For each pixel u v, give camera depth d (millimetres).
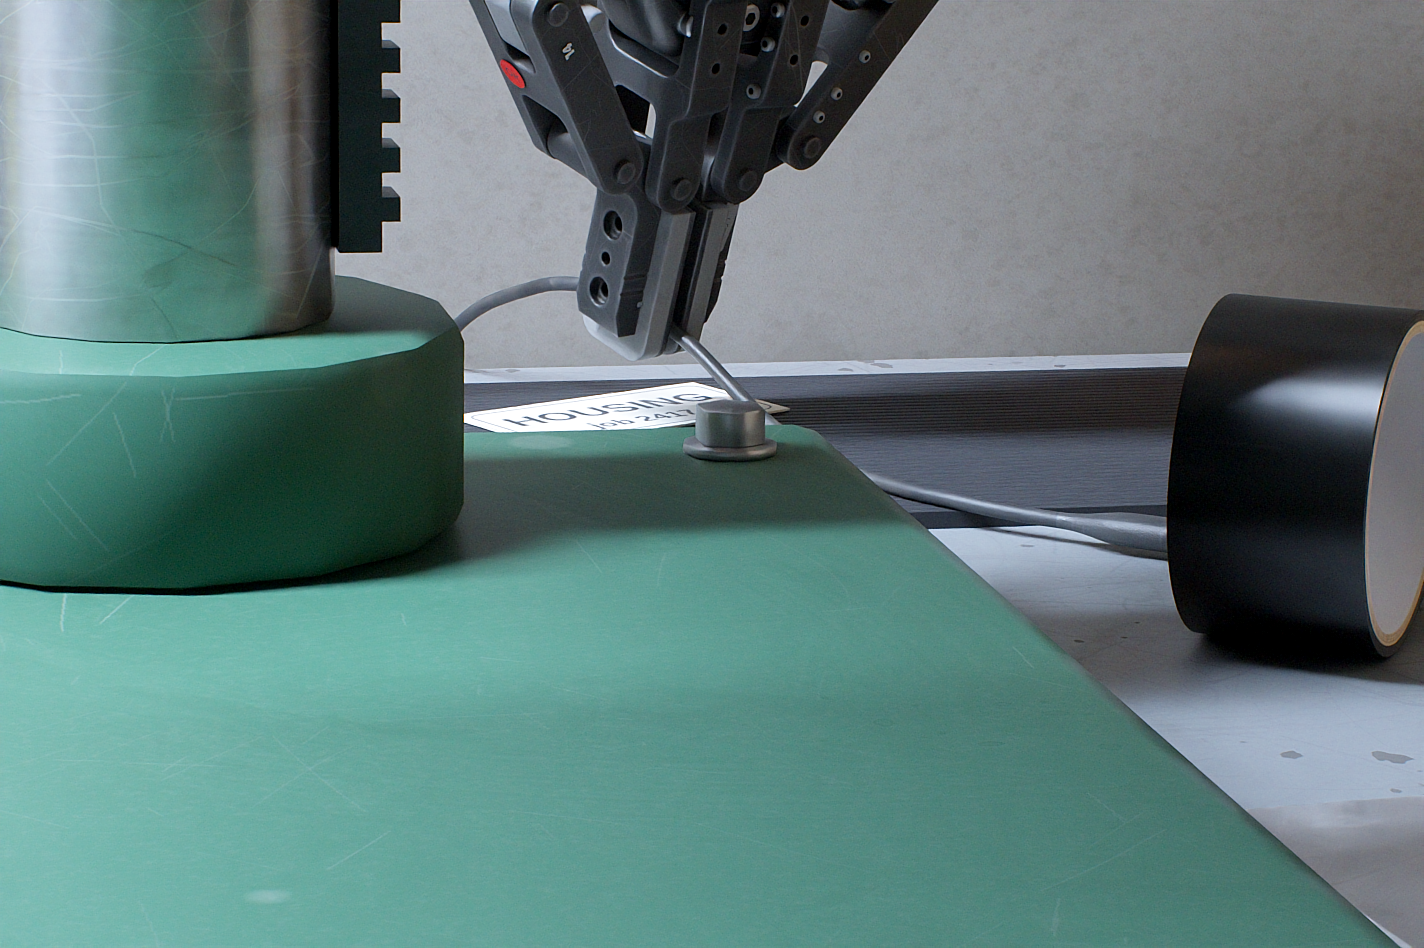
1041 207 968
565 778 489
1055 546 765
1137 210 974
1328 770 619
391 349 591
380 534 593
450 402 610
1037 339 976
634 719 516
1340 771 618
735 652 550
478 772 491
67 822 468
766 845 464
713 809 477
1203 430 667
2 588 578
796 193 954
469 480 656
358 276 936
